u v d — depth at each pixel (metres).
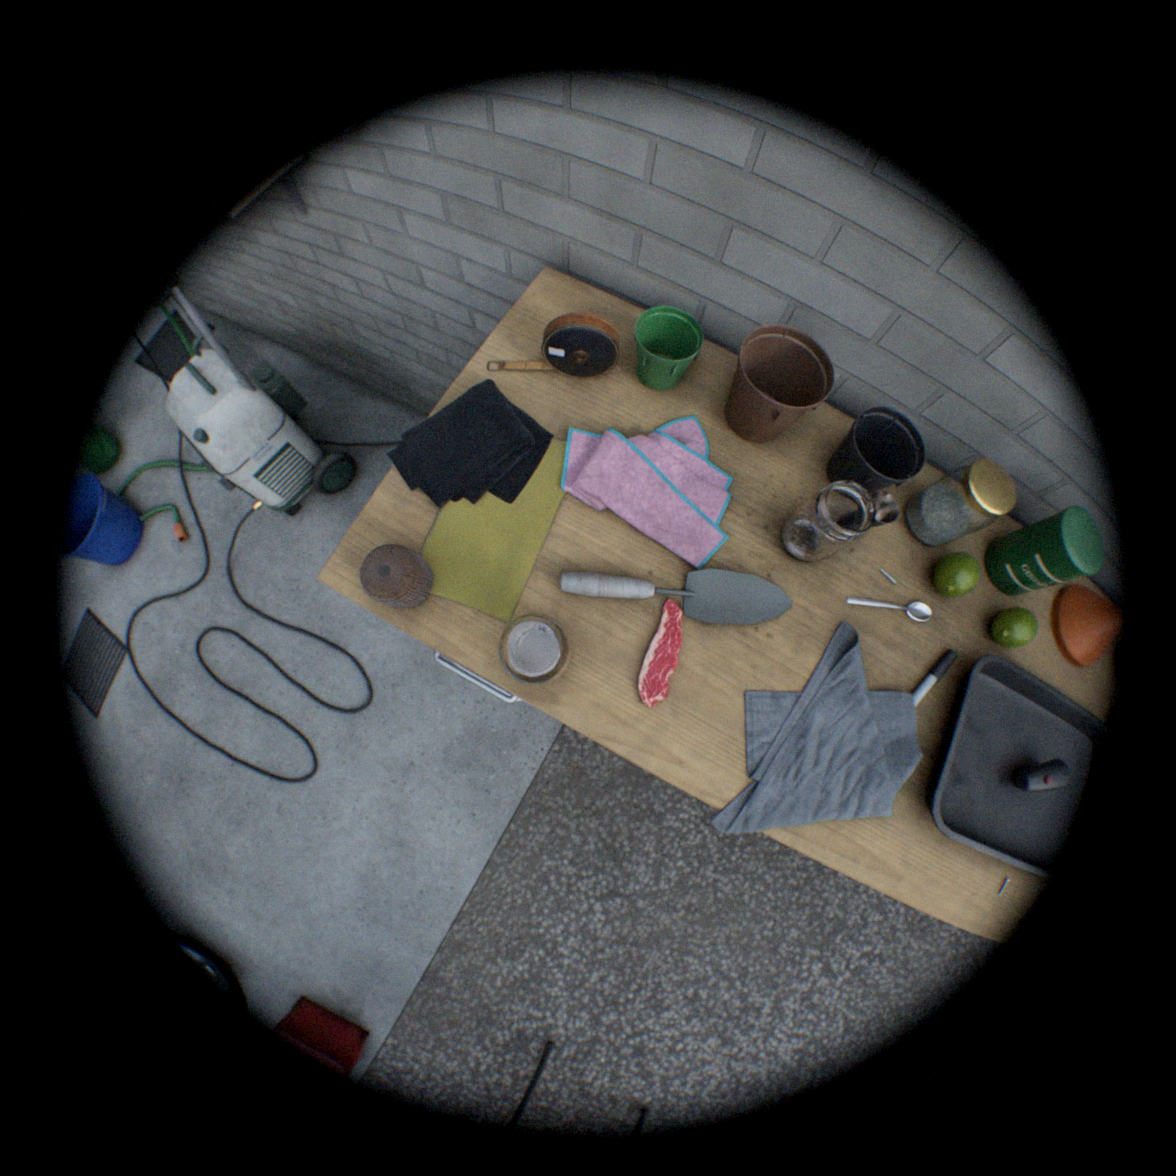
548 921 1.323
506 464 0.628
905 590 0.646
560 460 0.651
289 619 1.459
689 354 0.657
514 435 0.620
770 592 0.628
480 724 1.427
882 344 0.576
